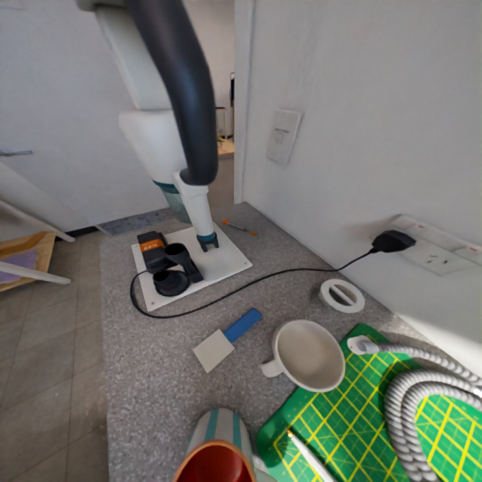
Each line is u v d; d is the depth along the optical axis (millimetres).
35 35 602
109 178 1125
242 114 391
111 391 239
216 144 124
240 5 265
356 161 248
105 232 1489
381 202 248
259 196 537
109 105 837
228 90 3693
